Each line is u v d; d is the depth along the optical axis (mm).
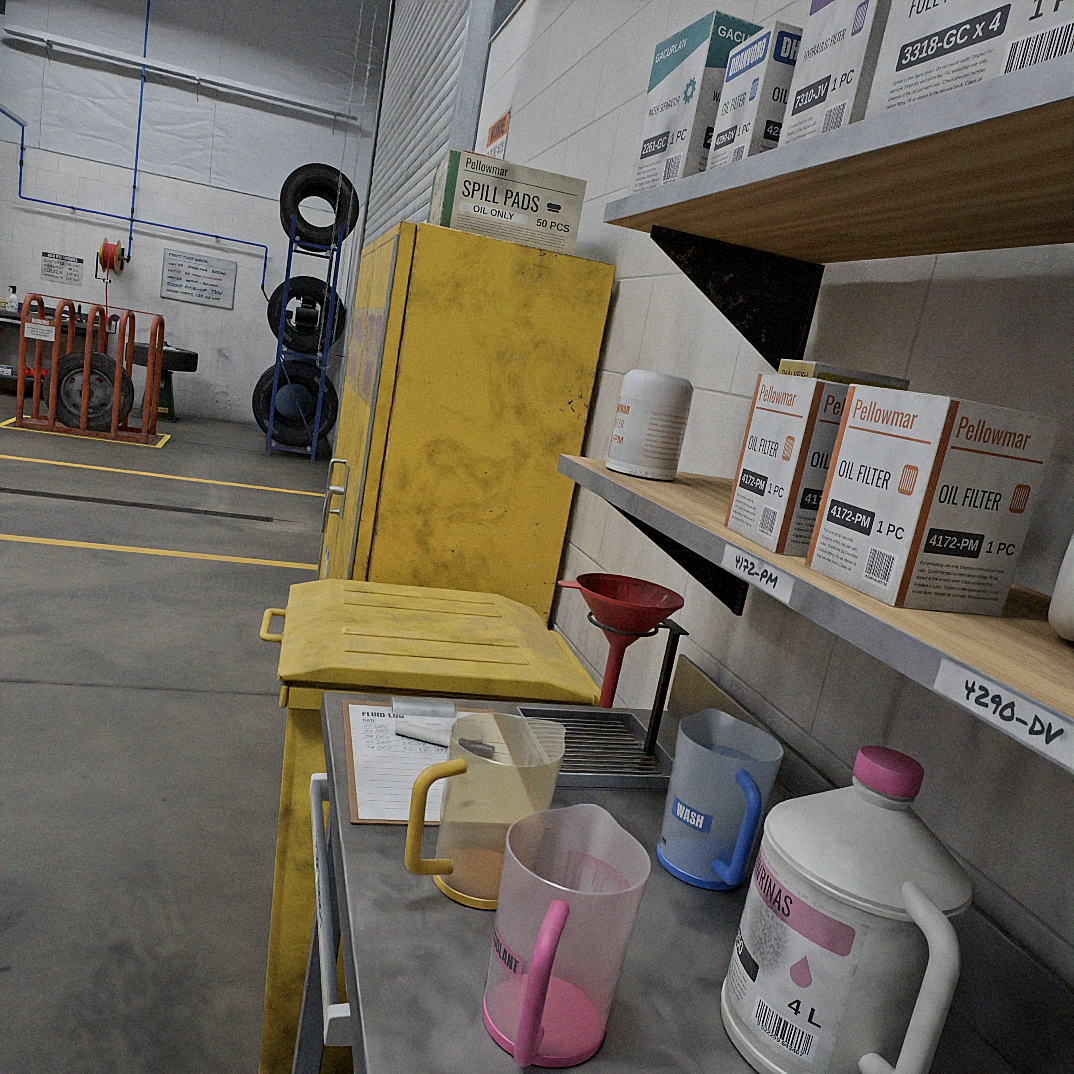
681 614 1494
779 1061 687
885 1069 640
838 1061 667
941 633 566
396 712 1231
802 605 655
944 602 632
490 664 1494
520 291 1866
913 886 644
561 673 1541
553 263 1870
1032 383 856
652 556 1627
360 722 1185
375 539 1916
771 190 813
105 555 4635
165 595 4196
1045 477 830
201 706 3132
